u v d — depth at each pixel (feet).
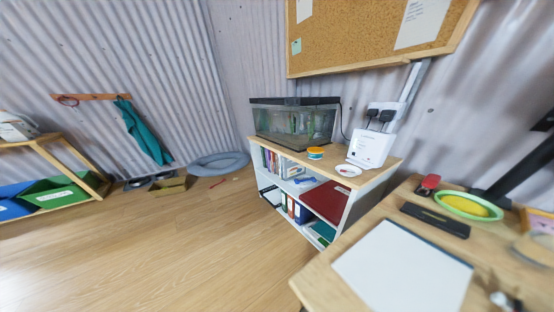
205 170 5.552
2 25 3.151
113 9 3.818
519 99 1.247
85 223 3.728
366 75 2.018
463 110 1.510
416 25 1.444
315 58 2.424
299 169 3.281
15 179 4.203
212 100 6.101
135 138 5.133
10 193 4.196
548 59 1.098
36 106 3.867
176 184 5.237
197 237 3.285
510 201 1.378
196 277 2.555
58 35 3.564
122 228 3.559
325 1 1.980
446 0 1.259
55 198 4.000
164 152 5.811
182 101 5.563
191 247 3.069
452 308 0.707
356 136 1.767
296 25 2.454
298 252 2.922
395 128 2.040
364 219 1.245
